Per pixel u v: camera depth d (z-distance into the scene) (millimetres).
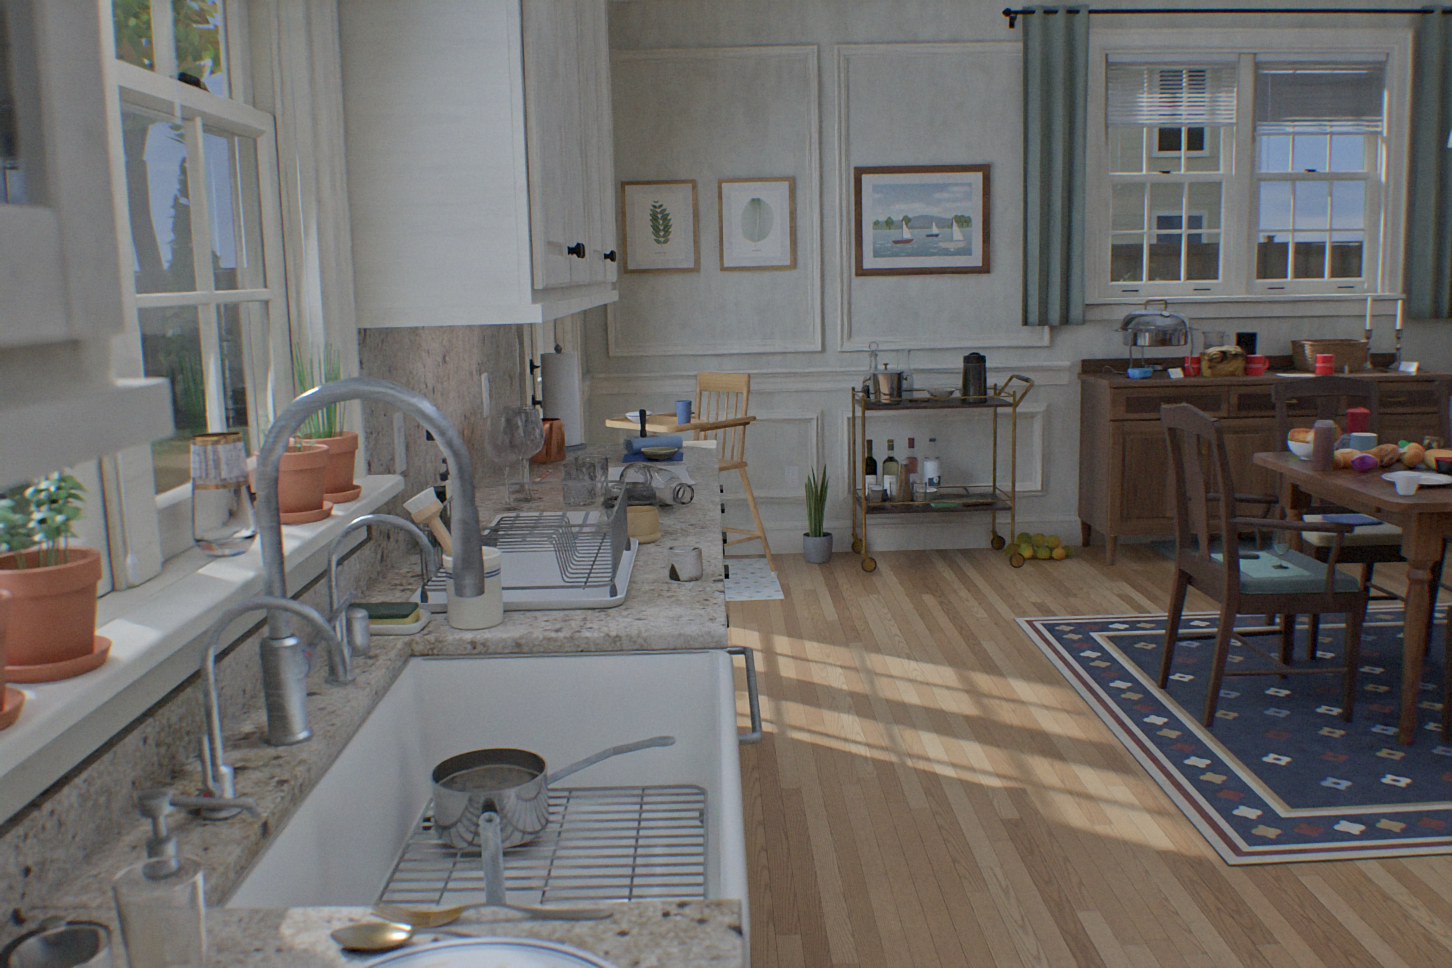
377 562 2211
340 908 1048
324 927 1017
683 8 6014
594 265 3090
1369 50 6076
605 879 1628
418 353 2566
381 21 2046
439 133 2077
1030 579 5775
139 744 1270
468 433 3075
